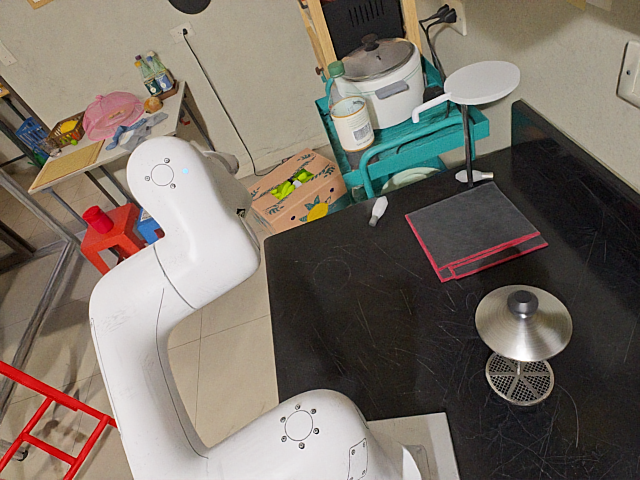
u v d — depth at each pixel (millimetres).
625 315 552
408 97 1009
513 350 416
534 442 490
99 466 1647
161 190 360
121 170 2607
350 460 291
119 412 317
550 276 626
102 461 1658
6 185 2220
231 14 2101
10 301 2706
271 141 2633
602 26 514
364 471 303
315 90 2447
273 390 1615
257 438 298
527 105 755
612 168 593
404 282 709
